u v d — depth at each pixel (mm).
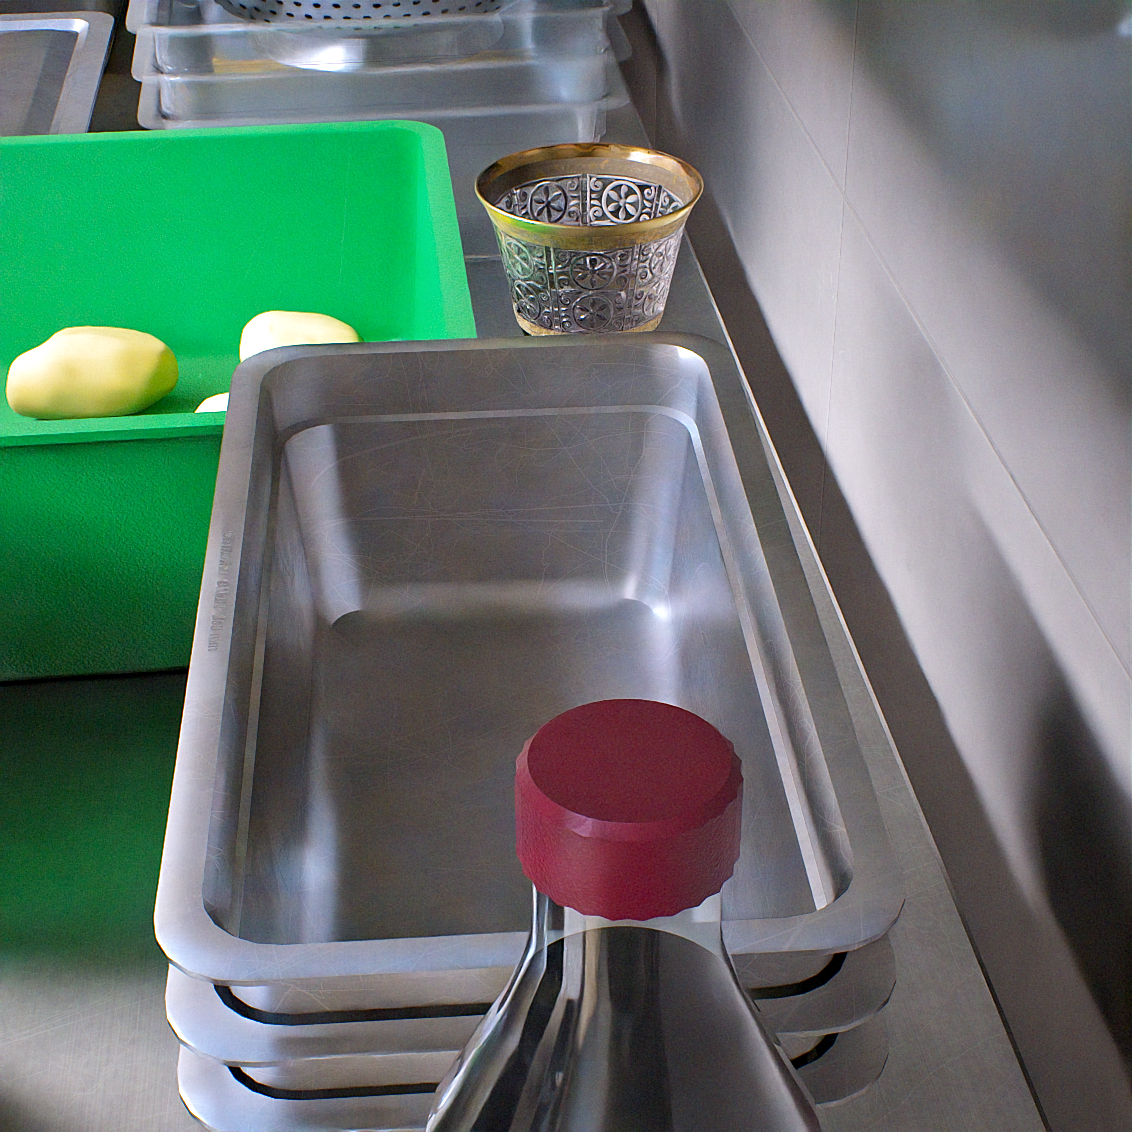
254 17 1128
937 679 862
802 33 1042
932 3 807
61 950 680
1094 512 659
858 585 995
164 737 780
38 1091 627
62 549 773
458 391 728
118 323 1033
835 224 996
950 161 795
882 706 961
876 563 956
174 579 786
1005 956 788
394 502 743
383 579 757
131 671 812
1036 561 721
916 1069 632
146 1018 653
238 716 552
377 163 1009
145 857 720
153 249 1017
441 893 627
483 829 653
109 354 957
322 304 1040
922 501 868
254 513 633
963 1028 647
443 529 749
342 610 754
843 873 488
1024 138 706
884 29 882
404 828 653
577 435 737
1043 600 716
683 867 298
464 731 697
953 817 850
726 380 701
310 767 665
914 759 908
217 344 1044
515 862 639
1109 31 620
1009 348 737
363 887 629
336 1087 491
